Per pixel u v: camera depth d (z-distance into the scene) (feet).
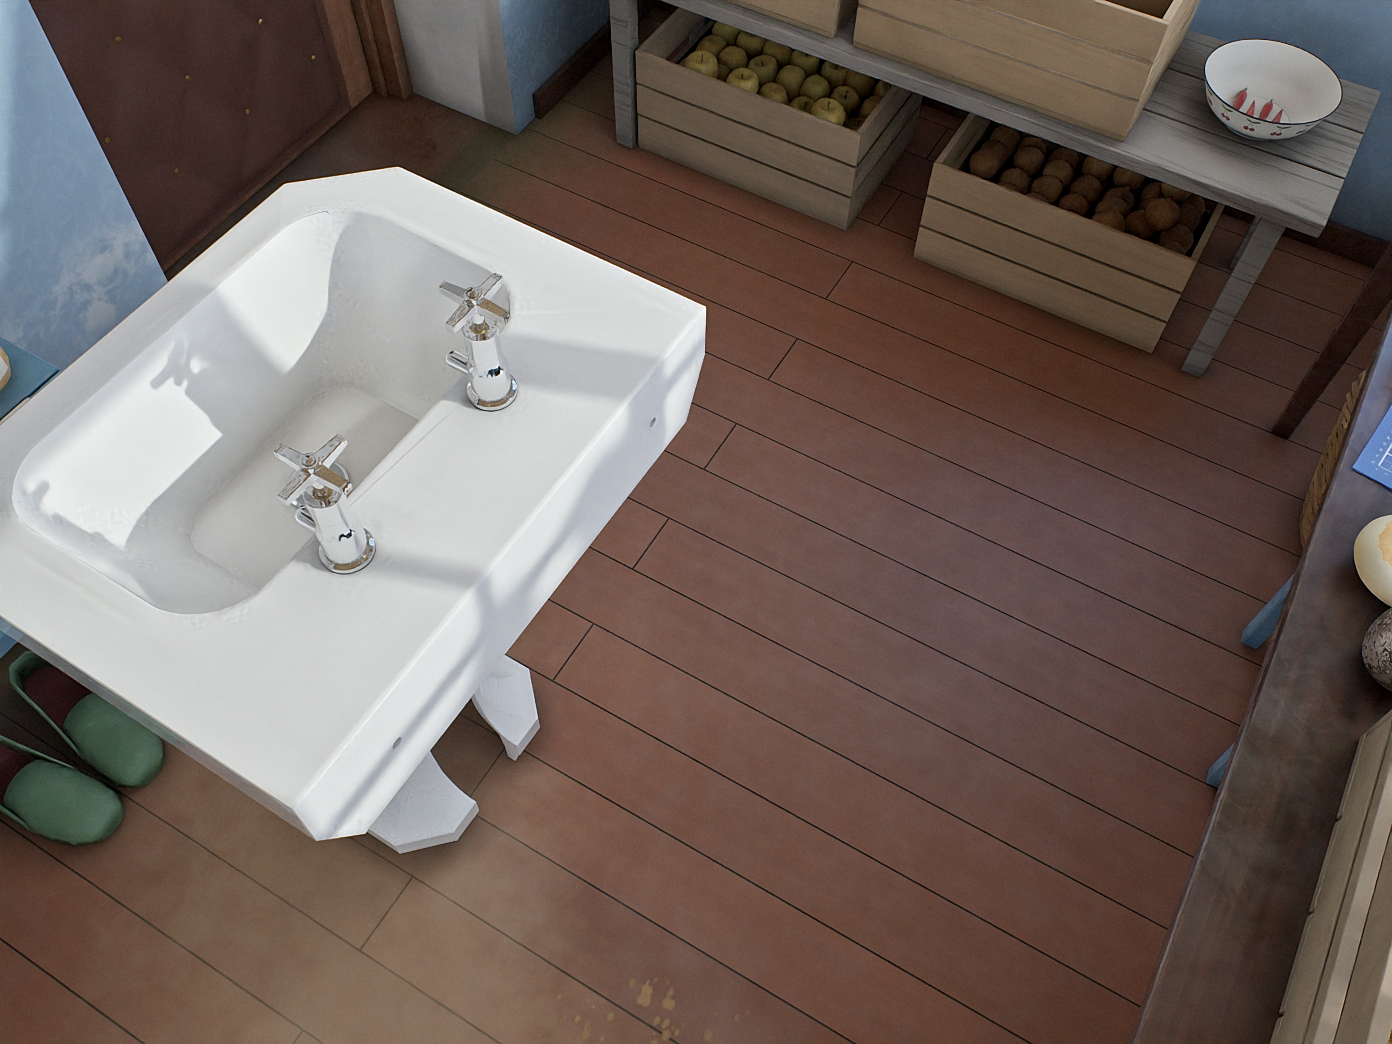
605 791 5.914
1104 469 7.028
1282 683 3.559
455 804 5.588
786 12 7.024
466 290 3.317
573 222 8.109
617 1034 5.302
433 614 3.242
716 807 5.876
